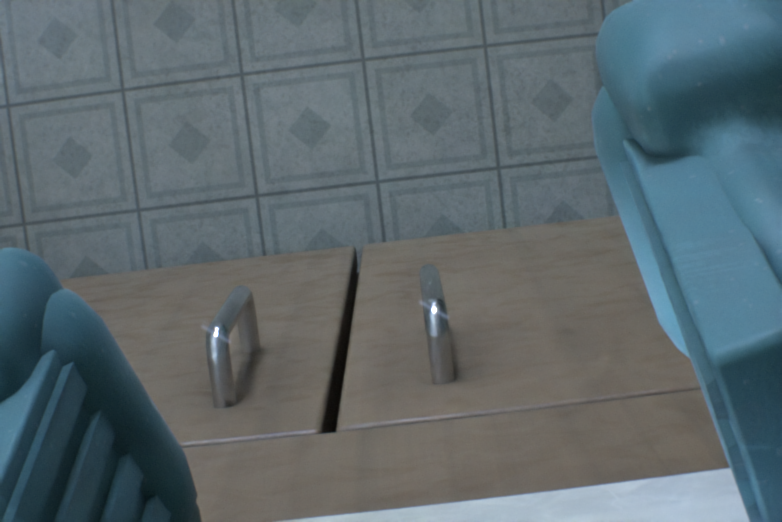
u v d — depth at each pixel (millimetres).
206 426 547
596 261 832
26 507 98
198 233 1132
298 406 563
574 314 682
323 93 1113
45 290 114
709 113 94
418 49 1107
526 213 1125
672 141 95
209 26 1107
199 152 1122
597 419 490
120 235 1133
